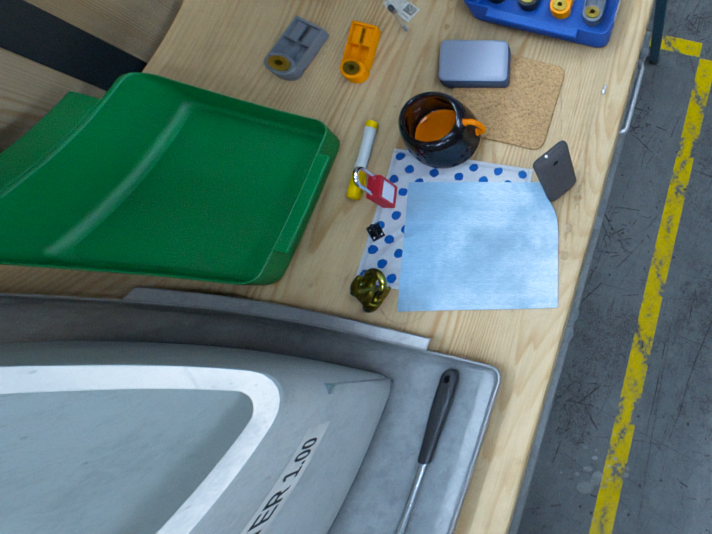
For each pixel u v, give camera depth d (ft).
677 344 4.858
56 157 1.966
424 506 1.773
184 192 2.066
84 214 2.016
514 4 2.370
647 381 4.754
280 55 2.216
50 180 1.965
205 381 1.228
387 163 2.143
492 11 2.215
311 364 1.741
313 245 2.035
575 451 4.568
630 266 5.067
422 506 1.773
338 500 1.721
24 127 2.119
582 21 2.355
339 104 2.212
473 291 1.990
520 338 1.951
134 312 1.944
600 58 2.318
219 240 2.018
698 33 5.871
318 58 2.267
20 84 2.105
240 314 1.924
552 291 2.000
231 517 1.289
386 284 1.887
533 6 2.340
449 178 2.127
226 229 2.031
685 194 5.306
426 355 1.909
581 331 4.868
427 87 2.250
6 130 2.101
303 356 1.903
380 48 2.296
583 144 2.195
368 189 1.900
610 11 2.375
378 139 2.173
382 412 1.853
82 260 1.987
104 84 2.209
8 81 2.092
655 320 4.916
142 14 2.278
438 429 1.799
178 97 2.133
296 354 1.905
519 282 2.007
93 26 2.194
